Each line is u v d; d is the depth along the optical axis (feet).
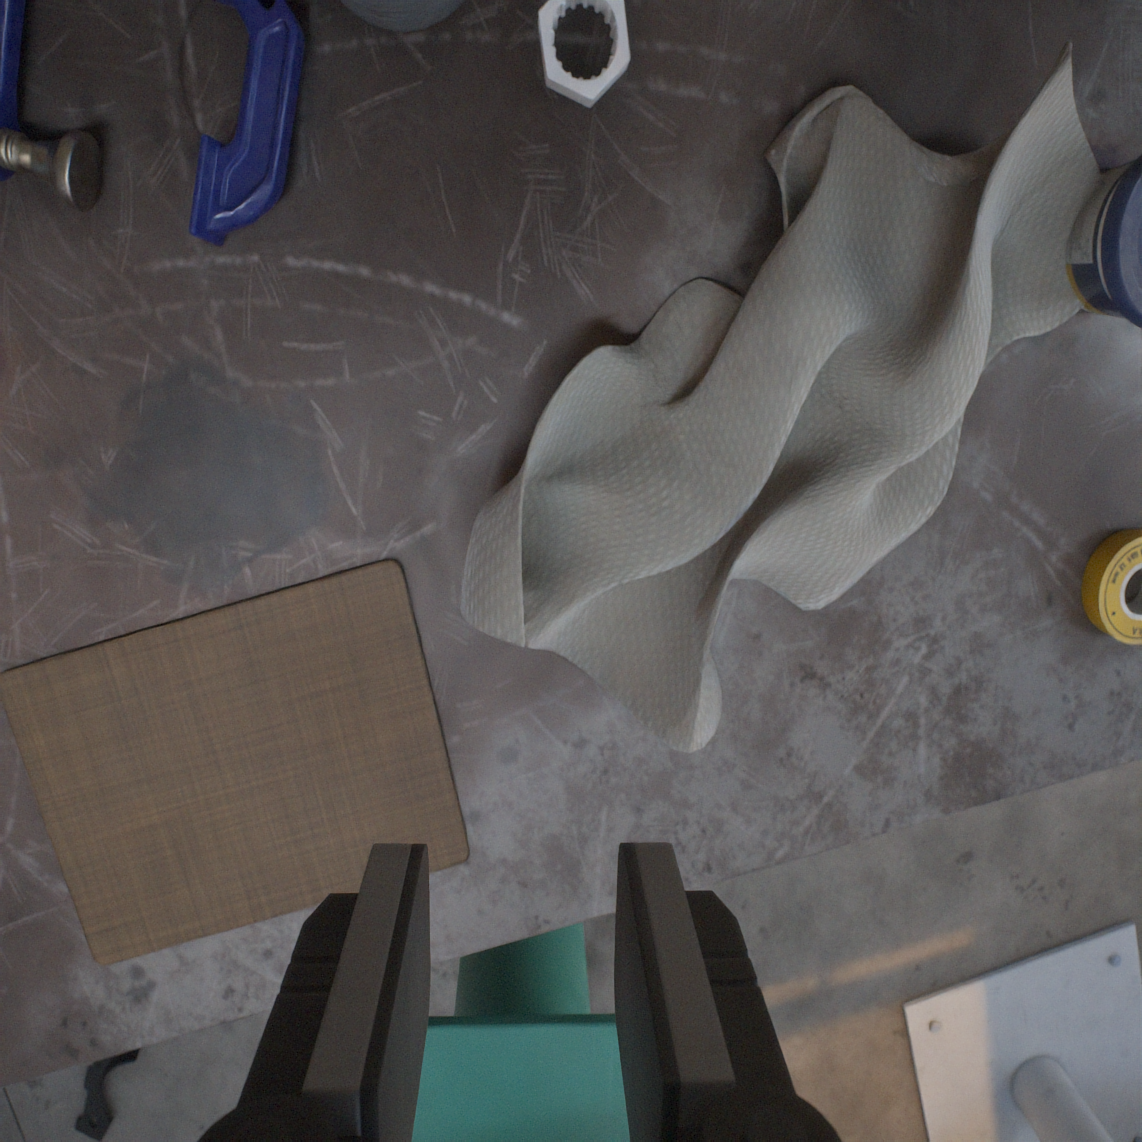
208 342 1.472
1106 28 1.450
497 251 1.469
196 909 1.684
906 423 1.399
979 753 1.723
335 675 1.599
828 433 1.475
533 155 1.440
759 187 1.472
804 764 1.706
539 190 1.452
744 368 1.319
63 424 1.487
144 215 1.424
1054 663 1.692
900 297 1.434
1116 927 5.242
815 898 5.095
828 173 1.361
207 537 1.541
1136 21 1.451
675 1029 0.256
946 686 1.688
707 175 1.463
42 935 1.688
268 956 1.726
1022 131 1.255
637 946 0.295
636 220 1.472
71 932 1.690
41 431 1.487
